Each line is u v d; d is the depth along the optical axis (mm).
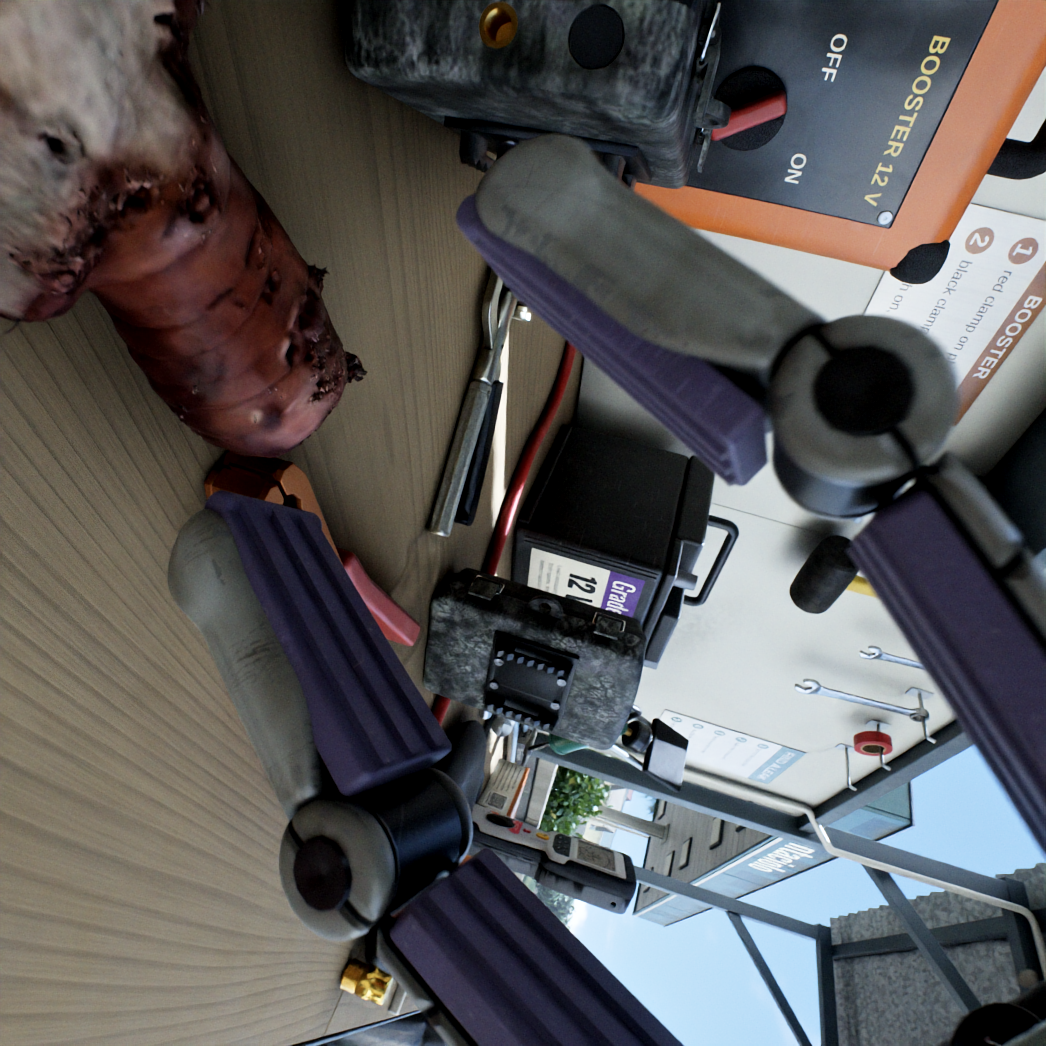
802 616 855
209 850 187
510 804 898
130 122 64
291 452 174
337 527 216
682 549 556
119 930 151
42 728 113
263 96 122
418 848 51
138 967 163
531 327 404
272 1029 287
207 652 160
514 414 428
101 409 107
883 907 1896
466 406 307
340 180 157
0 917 112
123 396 111
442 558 356
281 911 259
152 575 132
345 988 388
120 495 117
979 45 238
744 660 984
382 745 52
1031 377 507
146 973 168
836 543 680
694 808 1449
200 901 189
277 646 55
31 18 51
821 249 326
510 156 52
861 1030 1840
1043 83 366
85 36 55
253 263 91
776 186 306
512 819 728
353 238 172
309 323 105
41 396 95
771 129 281
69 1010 139
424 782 59
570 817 3673
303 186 143
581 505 570
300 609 57
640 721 962
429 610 360
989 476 586
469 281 271
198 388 99
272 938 257
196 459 136
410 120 181
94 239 69
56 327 94
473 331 296
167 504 131
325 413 119
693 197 327
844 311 526
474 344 303
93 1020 149
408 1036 1264
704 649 998
